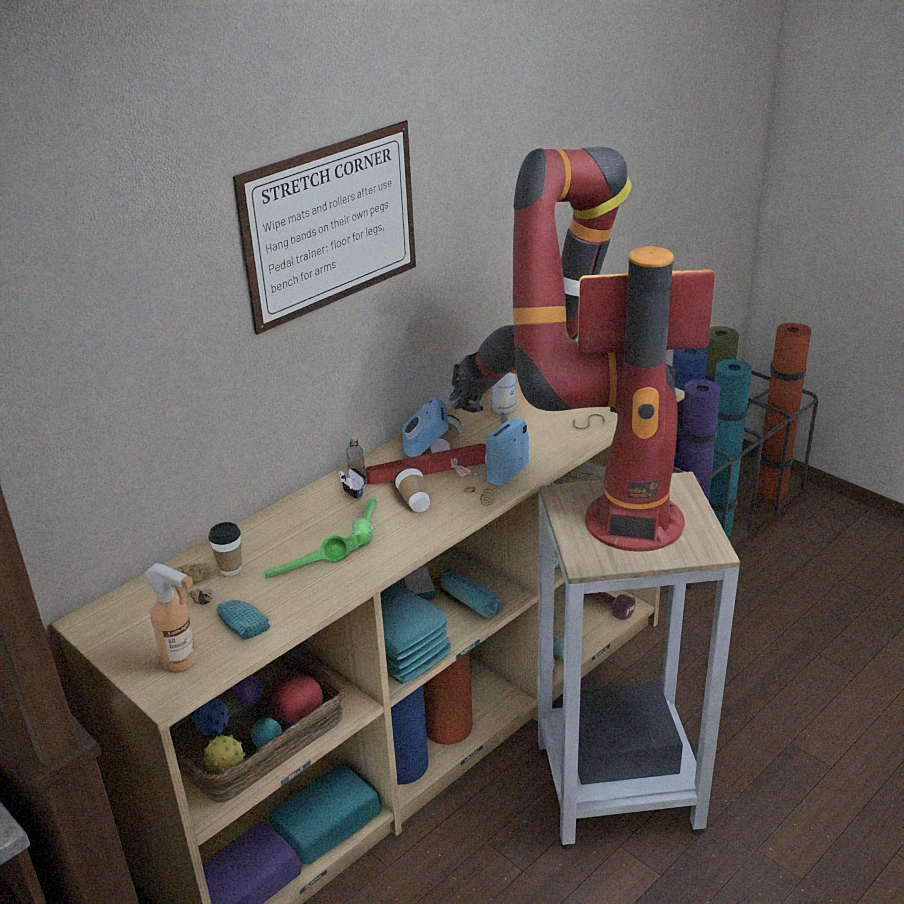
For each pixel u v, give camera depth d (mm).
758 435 3478
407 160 2483
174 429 2310
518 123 2704
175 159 2084
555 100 2768
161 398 2259
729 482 3424
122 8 1908
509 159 2728
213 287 2250
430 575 2911
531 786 2878
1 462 2059
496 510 2526
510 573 2871
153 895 2604
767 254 3714
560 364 2244
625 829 2755
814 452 3900
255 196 2231
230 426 2413
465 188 2657
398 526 2487
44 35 1832
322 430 2614
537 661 2944
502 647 3037
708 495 3417
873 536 3682
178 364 2258
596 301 2148
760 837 2719
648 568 2278
